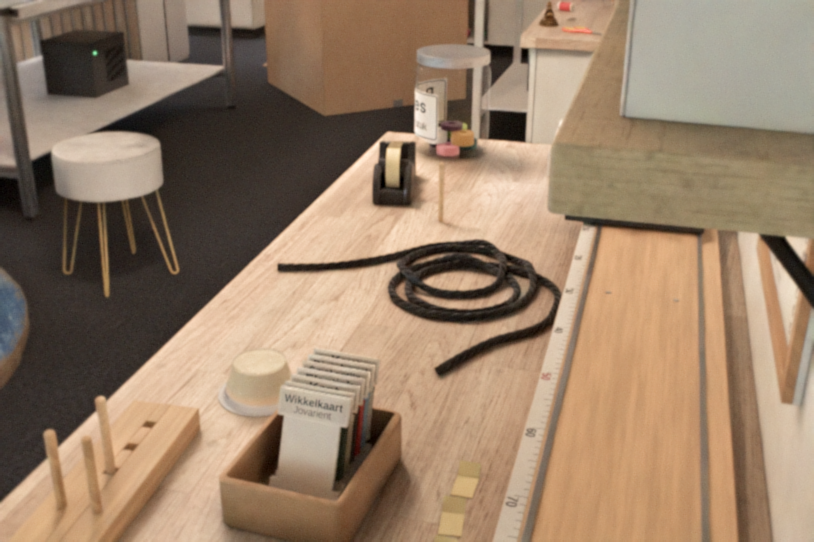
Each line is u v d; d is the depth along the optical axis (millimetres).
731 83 282
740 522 758
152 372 970
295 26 5491
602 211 276
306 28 5347
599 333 1011
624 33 427
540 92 3010
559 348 980
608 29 436
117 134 3325
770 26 272
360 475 739
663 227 1270
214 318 1080
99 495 726
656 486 771
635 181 270
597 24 3127
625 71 290
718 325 1029
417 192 1469
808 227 262
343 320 1077
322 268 1198
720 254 1253
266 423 804
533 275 1156
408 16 5355
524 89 4947
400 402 920
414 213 1386
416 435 869
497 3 6643
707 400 890
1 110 4532
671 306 1071
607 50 392
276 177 4366
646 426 850
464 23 5531
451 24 5495
